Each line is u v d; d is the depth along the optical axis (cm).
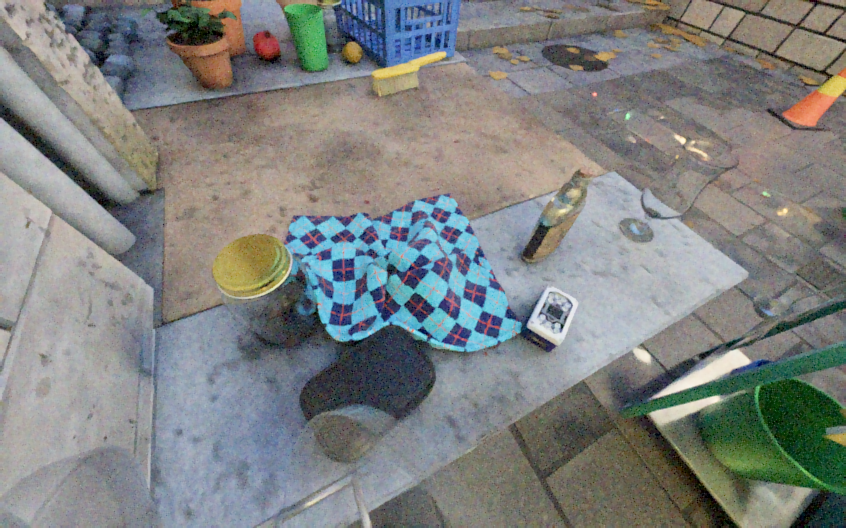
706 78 254.9
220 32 86.5
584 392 94.2
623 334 48.9
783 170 176.4
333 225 59.7
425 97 95.1
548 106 208.5
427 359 39.7
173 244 55.4
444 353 45.4
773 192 162.8
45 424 26.2
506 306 50.2
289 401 40.2
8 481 22.4
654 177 165.1
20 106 43.6
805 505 70.9
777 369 52.6
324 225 59.6
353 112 87.1
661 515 77.1
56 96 46.2
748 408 66.9
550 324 44.5
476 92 99.3
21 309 27.9
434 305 44.9
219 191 64.3
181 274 51.5
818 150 192.6
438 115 88.9
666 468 83.3
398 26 130.5
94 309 35.7
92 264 38.0
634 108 213.6
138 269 51.3
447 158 76.0
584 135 187.8
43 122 46.1
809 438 70.4
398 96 94.6
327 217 60.9
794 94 244.7
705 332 109.4
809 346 108.6
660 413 81.4
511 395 42.3
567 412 90.5
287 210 62.3
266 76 97.1
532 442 85.2
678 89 237.9
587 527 74.8
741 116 215.7
